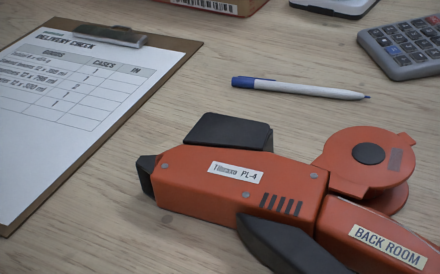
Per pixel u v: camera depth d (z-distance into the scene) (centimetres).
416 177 39.1
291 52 56.1
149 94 50.4
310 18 62.6
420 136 43.0
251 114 47.1
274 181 34.6
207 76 53.1
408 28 55.0
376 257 30.1
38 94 51.6
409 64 49.8
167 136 45.3
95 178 41.4
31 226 37.6
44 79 53.9
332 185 34.0
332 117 46.0
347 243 31.0
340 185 33.9
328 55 55.0
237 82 50.4
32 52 59.0
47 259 35.1
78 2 71.1
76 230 37.0
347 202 33.0
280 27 61.1
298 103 48.1
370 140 37.2
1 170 42.4
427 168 39.9
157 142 44.7
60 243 36.1
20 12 69.4
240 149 37.5
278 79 51.8
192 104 49.1
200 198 35.0
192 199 35.5
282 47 57.1
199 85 51.8
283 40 58.4
